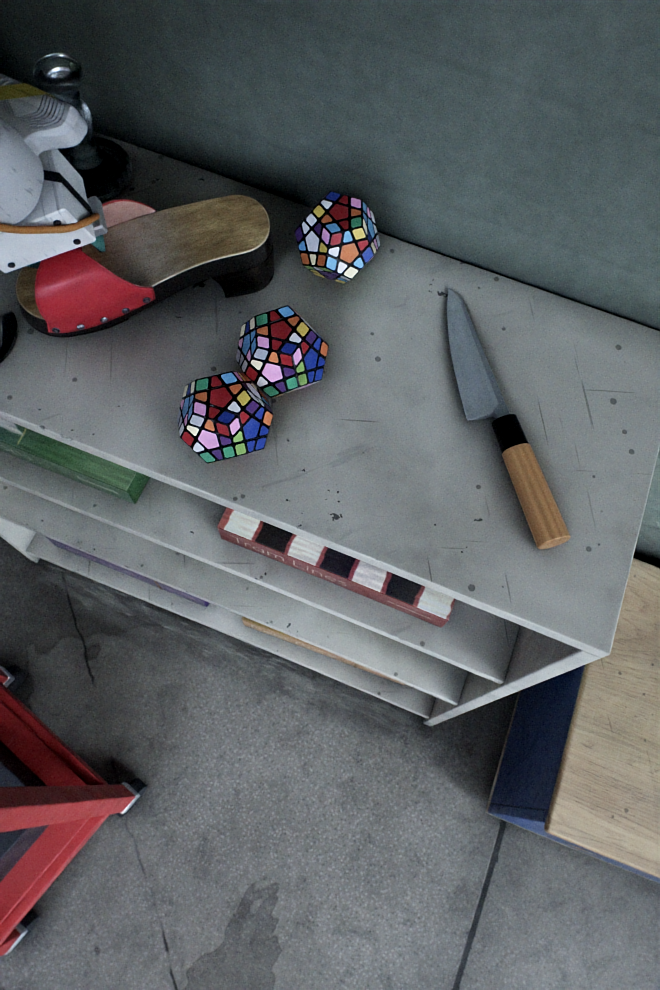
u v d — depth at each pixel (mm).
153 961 1269
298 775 1399
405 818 1381
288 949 1288
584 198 623
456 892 1338
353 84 611
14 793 786
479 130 604
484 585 611
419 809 1389
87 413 651
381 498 636
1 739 1191
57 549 1461
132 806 1350
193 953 1277
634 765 1021
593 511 643
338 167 699
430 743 1435
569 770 1014
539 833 1301
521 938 1315
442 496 640
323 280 721
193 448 602
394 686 1396
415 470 648
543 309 723
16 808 753
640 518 643
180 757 1399
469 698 1042
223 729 1423
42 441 882
